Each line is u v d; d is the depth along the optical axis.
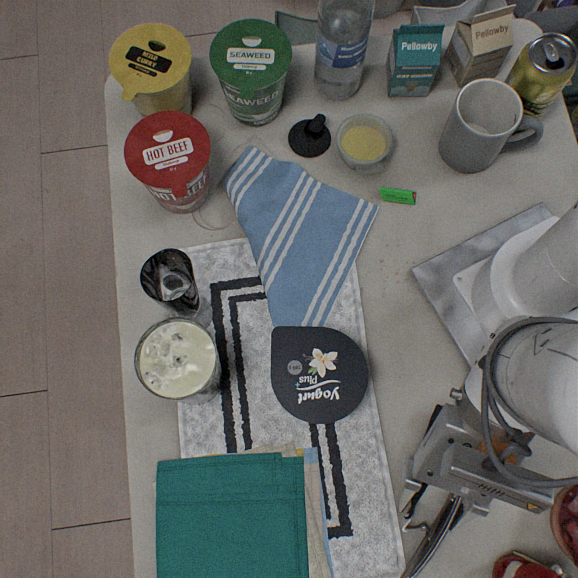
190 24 1.730
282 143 0.810
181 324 0.604
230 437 0.700
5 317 1.497
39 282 1.521
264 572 0.644
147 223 0.781
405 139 0.809
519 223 0.763
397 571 0.657
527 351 0.400
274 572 0.644
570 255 0.528
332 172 0.797
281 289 0.733
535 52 0.706
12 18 1.746
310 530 0.661
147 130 0.699
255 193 0.769
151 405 0.716
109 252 1.540
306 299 0.742
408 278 0.755
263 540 0.653
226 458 0.686
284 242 0.747
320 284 0.747
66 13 1.748
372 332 0.736
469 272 0.740
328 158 0.803
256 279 0.753
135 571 0.666
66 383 1.449
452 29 0.856
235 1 1.750
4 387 1.448
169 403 0.716
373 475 0.686
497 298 0.658
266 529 0.656
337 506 0.677
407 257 0.763
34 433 1.417
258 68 0.720
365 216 0.775
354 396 0.651
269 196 0.765
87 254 1.540
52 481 1.386
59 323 1.490
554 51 0.705
